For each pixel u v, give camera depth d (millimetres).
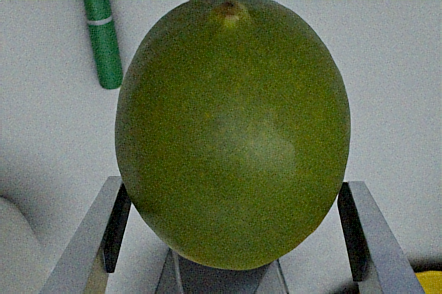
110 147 435
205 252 141
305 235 145
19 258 377
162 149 124
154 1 363
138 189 136
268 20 125
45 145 427
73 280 125
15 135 419
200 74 118
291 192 127
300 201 130
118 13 365
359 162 471
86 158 439
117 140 138
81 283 124
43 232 486
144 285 544
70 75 391
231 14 121
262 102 118
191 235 136
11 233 396
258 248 137
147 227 495
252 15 124
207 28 122
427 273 551
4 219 408
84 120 417
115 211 151
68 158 438
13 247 381
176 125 121
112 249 141
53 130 419
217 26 121
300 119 122
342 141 133
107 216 146
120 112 134
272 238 136
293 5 374
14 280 357
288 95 120
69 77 392
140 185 133
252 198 125
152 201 134
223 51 119
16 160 433
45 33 369
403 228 530
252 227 130
